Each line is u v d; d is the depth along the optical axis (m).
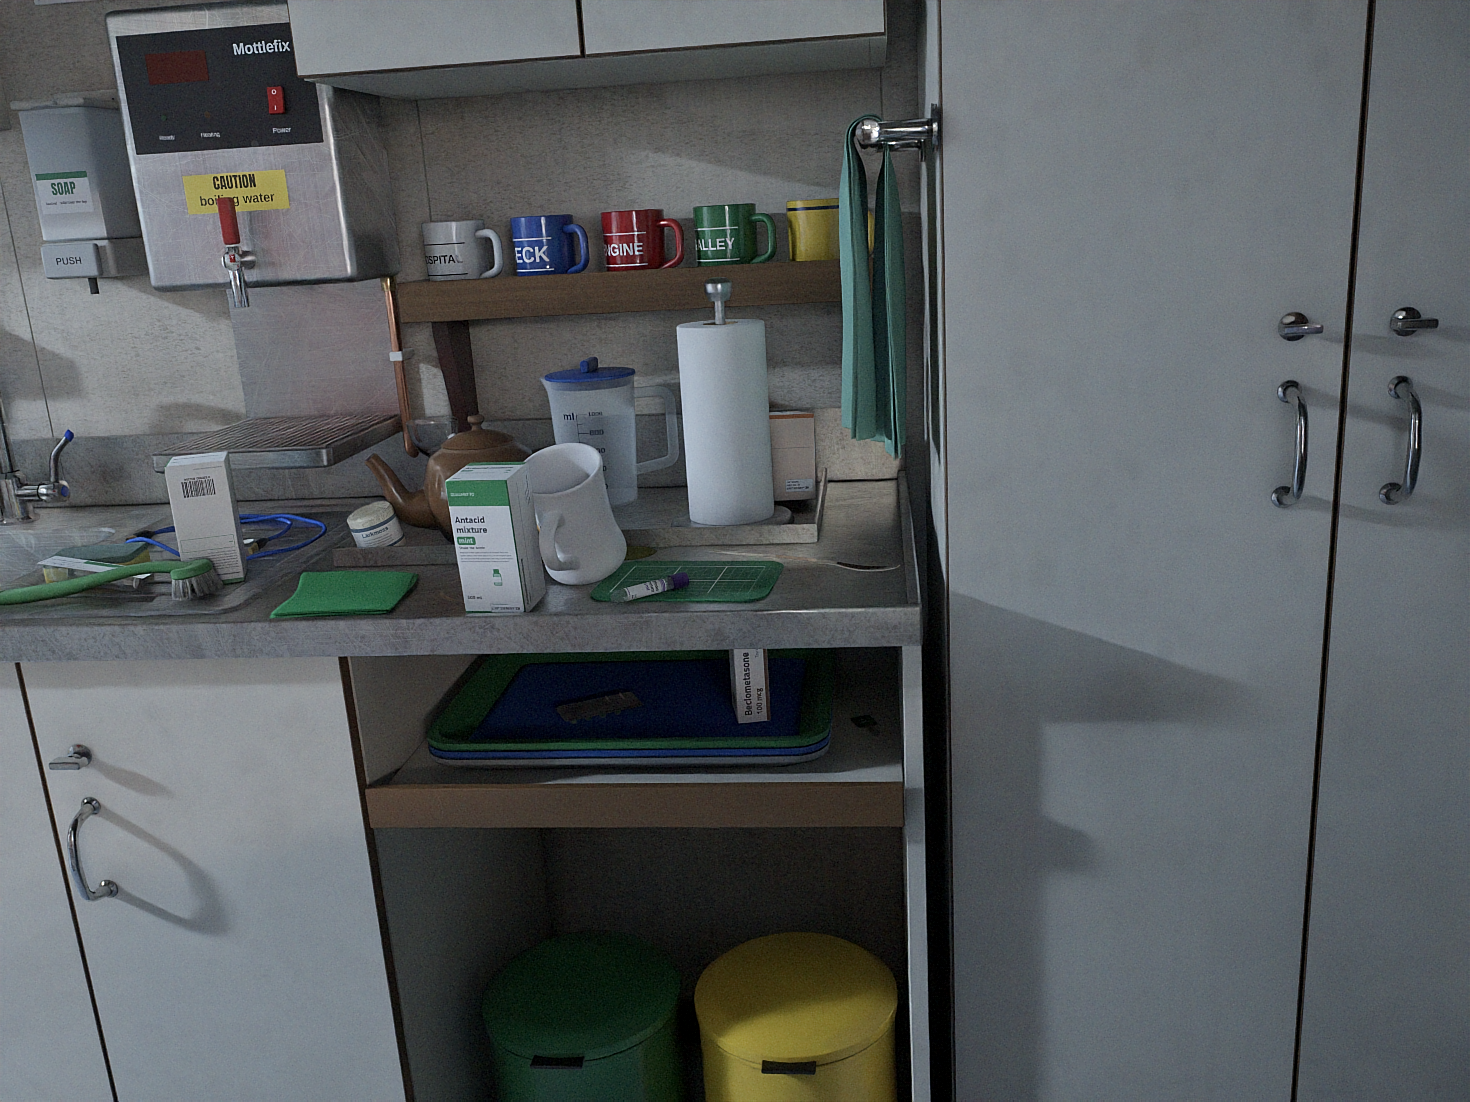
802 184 1.597
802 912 1.882
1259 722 1.189
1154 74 1.046
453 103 1.615
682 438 1.679
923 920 1.245
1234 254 1.078
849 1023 1.408
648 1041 1.449
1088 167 1.071
